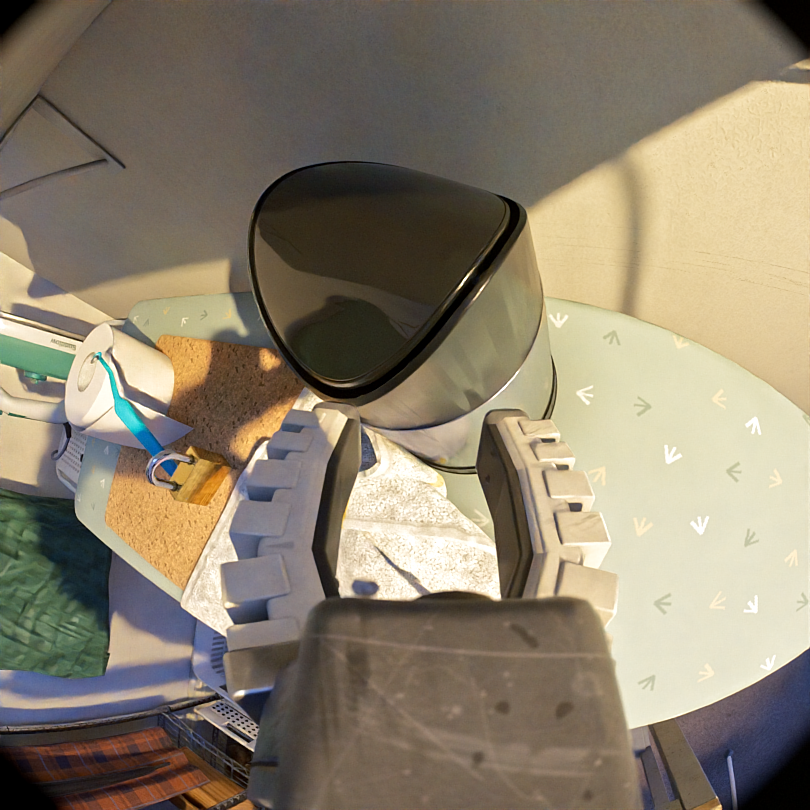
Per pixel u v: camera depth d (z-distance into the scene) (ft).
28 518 1.791
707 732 2.014
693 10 0.265
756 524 0.648
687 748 0.775
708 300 0.935
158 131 0.772
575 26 0.395
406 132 0.730
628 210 0.758
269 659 0.165
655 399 0.837
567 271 1.060
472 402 0.548
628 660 0.675
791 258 0.623
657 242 0.815
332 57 0.561
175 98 0.664
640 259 0.900
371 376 0.467
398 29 0.485
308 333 0.521
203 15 0.446
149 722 2.724
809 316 0.758
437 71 0.563
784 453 0.659
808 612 0.500
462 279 0.380
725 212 0.625
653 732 1.053
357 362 0.473
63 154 0.823
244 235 1.249
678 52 0.354
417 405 0.505
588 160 0.668
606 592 0.205
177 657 3.238
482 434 0.388
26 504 1.761
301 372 0.613
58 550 2.037
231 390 1.299
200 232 1.264
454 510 0.867
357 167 0.549
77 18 0.266
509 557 0.271
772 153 0.422
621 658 0.684
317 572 0.229
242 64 0.580
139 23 0.432
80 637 2.014
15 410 1.423
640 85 0.453
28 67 0.260
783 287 0.726
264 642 0.178
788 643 0.499
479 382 0.508
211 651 3.499
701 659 0.600
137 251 1.469
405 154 0.795
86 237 1.380
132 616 2.802
